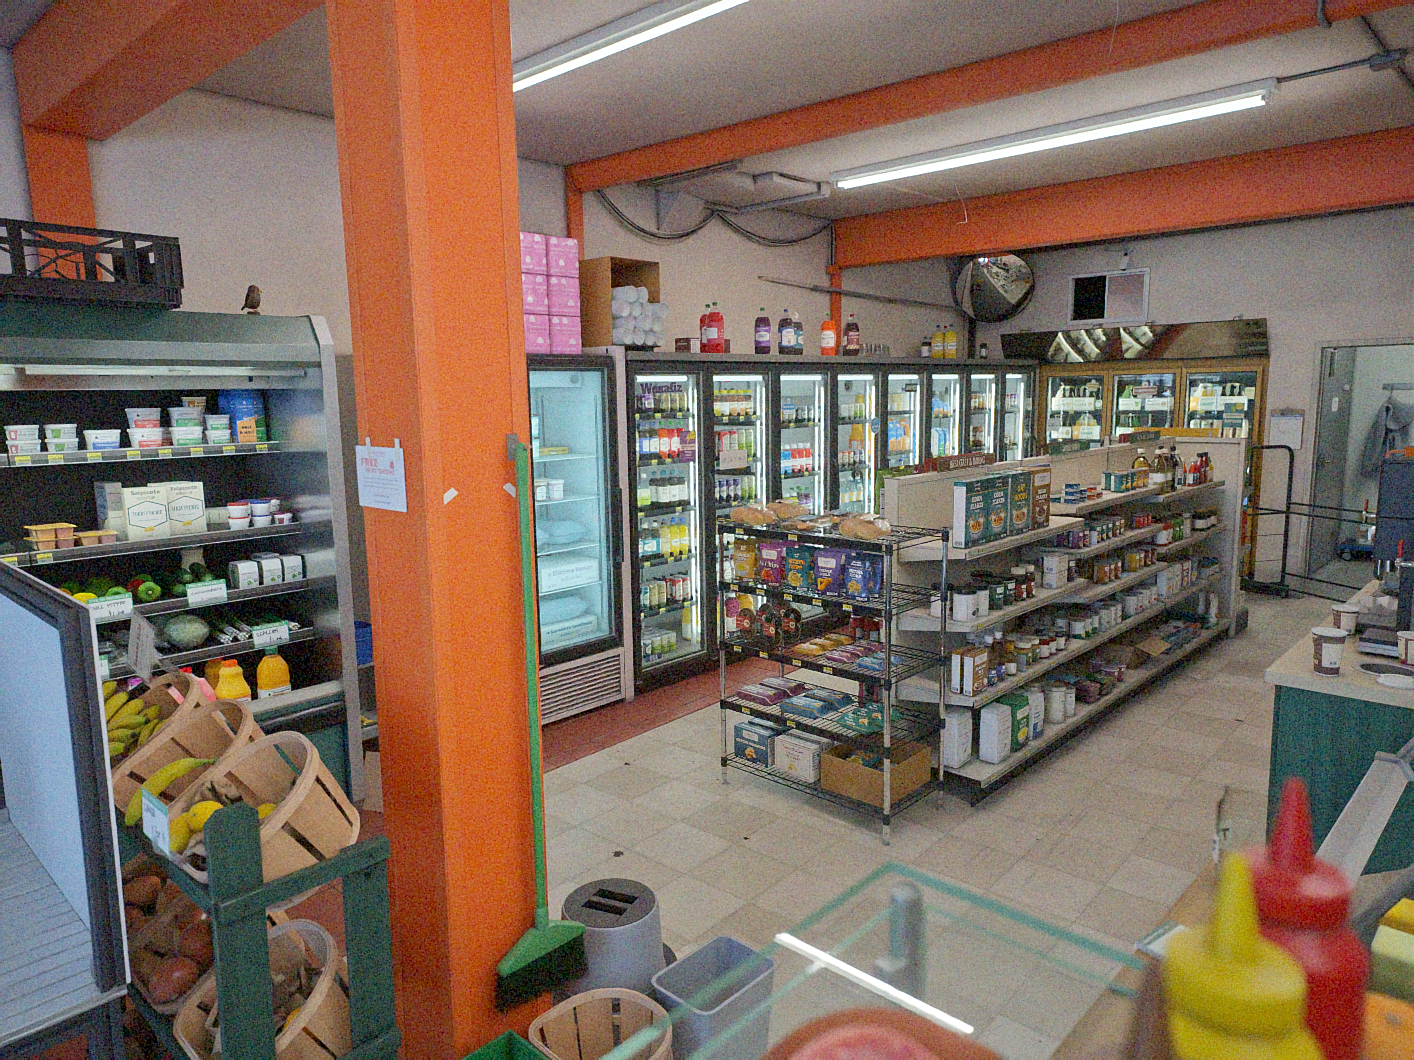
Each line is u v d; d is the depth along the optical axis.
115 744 2.090
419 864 2.220
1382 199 5.357
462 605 2.104
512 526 2.183
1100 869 3.524
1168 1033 0.288
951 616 4.052
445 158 1.981
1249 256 7.770
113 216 4.026
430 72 1.942
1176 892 3.365
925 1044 0.456
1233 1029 0.343
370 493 2.173
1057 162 5.840
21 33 3.585
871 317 8.194
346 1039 1.913
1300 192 5.593
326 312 4.710
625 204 6.057
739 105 4.525
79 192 3.892
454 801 2.131
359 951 1.856
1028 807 4.037
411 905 2.271
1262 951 0.364
